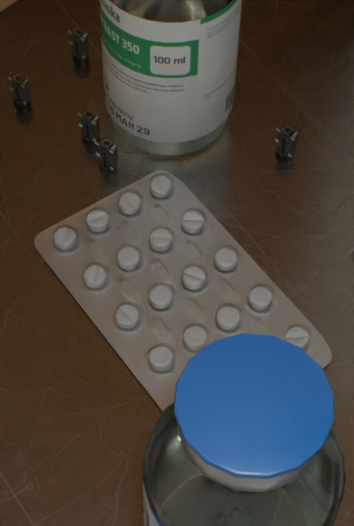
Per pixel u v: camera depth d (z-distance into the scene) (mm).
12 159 408
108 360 359
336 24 454
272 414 232
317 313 371
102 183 402
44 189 400
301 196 400
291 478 232
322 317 370
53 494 332
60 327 366
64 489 333
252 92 430
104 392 352
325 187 403
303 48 445
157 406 350
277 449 227
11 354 360
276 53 443
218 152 412
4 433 343
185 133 396
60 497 331
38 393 352
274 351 241
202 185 403
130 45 365
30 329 366
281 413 232
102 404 350
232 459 226
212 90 384
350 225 393
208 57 369
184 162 409
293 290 376
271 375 238
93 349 362
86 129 411
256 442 228
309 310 372
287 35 450
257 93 430
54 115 422
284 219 394
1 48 443
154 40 358
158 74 371
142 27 355
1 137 415
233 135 417
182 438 237
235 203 398
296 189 402
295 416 232
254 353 241
